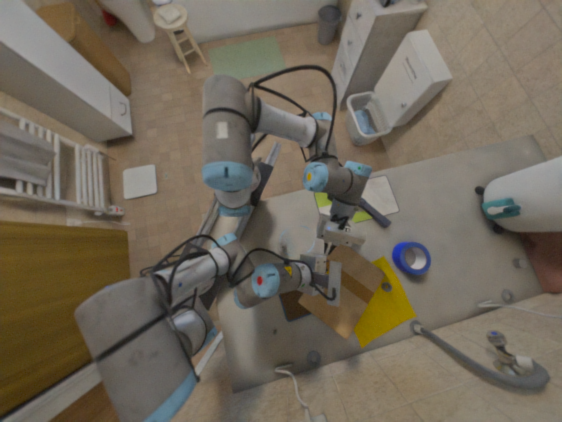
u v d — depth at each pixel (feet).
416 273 1.991
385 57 4.404
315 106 5.998
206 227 2.104
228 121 0.804
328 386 1.663
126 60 6.228
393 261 2.158
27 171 3.245
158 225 5.107
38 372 2.778
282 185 5.420
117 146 5.573
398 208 2.294
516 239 2.250
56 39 3.685
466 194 2.357
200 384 2.150
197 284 1.036
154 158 5.513
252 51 6.383
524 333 1.657
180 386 0.677
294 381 1.671
